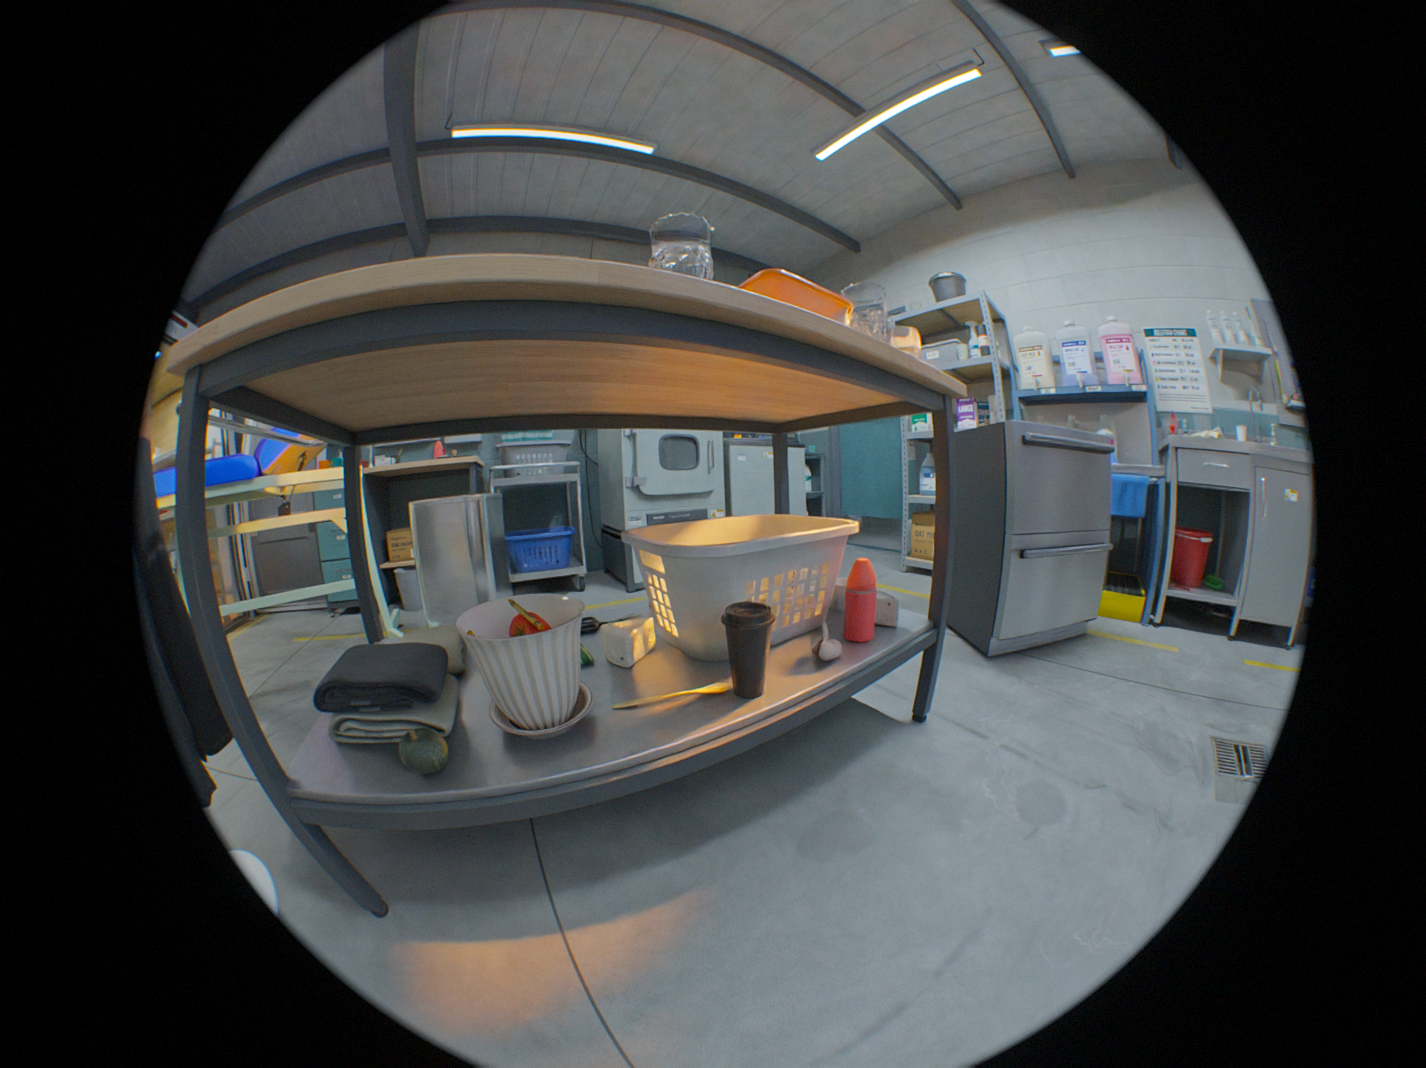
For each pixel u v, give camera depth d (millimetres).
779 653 686
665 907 352
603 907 336
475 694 492
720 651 655
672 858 461
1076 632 982
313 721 507
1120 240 745
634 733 444
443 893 257
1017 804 424
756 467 2539
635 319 340
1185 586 708
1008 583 943
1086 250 1009
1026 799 425
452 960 133
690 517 2293
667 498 2214
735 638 517
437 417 641
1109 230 779
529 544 2011
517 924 257
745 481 2500
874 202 1975
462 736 377
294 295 111
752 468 2522
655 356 505
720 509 2416
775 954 259
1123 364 944
